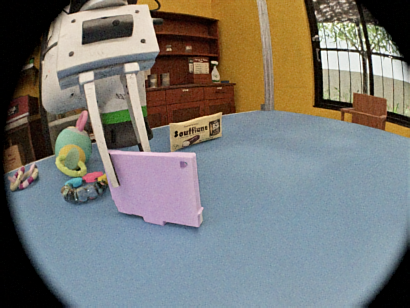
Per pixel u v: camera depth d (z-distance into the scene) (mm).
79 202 217
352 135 492
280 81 1821
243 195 233
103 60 146
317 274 111
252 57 1985
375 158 310
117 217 193
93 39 133
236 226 180
